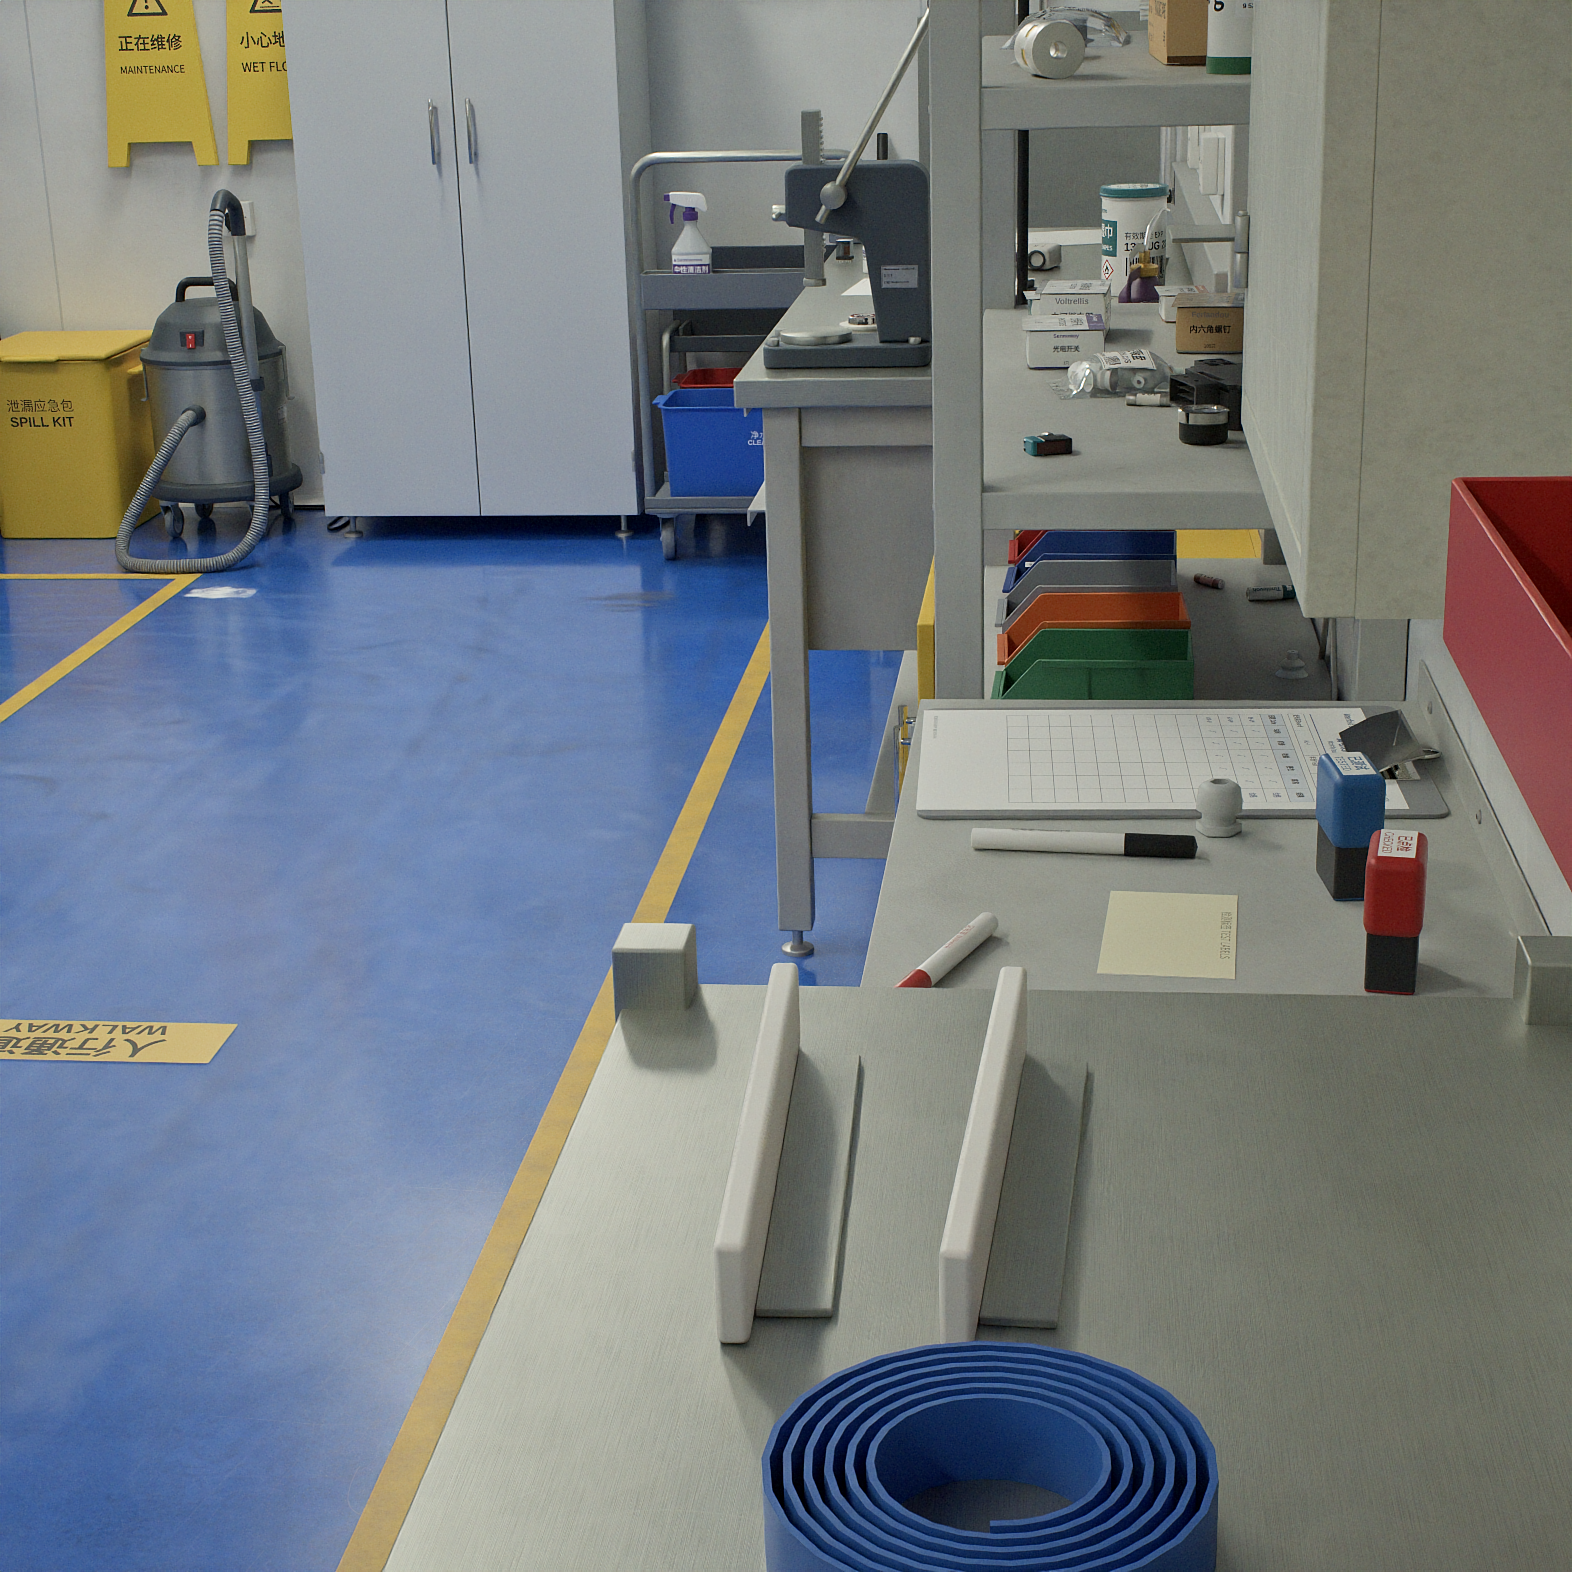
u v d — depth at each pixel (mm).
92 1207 3036
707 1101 1089
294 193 6613
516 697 5048
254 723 4929
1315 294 1153
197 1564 2356
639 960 1178
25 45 6568
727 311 6393
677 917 3885
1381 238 1140
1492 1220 970
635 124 6236
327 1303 2805
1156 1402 802
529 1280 947
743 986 1208
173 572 6131
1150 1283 932
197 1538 2395
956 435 1814
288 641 5509
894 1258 955
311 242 6195
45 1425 2587
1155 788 1583
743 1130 972
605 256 6127
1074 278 4326
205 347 6307
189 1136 3211
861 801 4381
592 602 5760
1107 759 1641
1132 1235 967
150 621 5709
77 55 6561
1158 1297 923
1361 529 1183
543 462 6307
